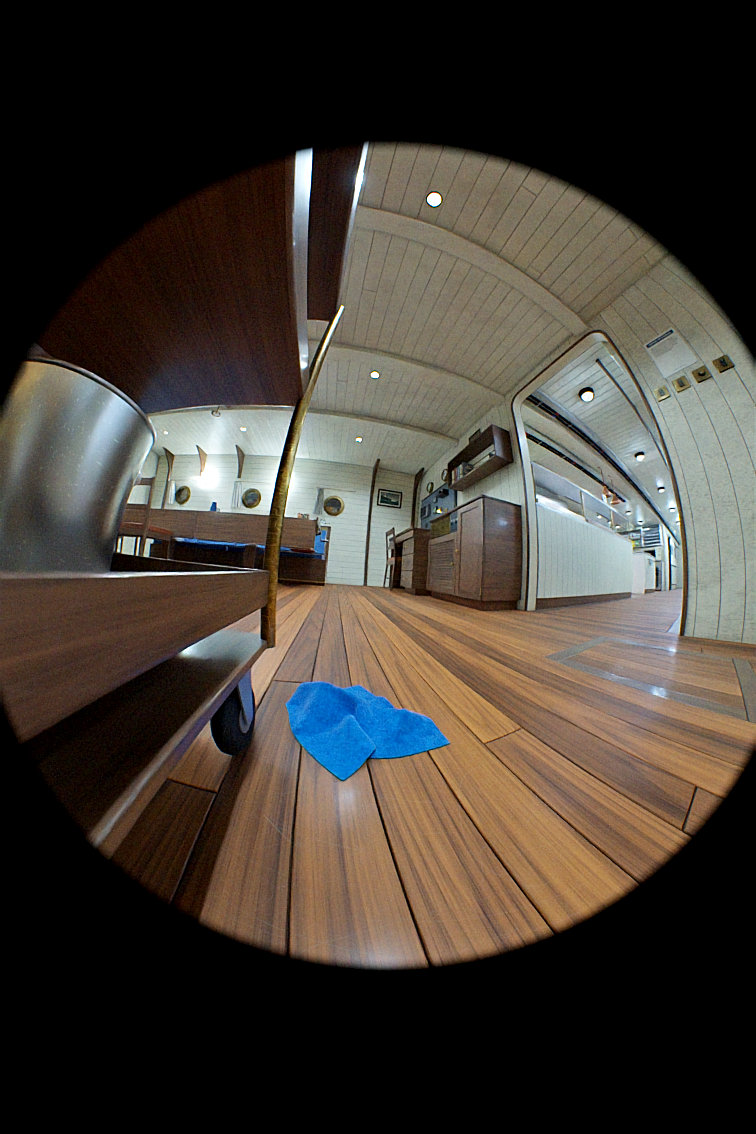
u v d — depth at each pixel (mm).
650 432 1216
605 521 4621
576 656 491
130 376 124
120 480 102
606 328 540
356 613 1162
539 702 302
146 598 58
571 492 1934
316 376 284
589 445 1946
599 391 1178
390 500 3799
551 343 948
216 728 137
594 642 585
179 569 227
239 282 79
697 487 360
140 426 103
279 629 704
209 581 113
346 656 556
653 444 1404
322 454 3245
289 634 668
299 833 86
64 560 56
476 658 562
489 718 280
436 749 219
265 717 245
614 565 1974
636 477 2210
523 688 365
